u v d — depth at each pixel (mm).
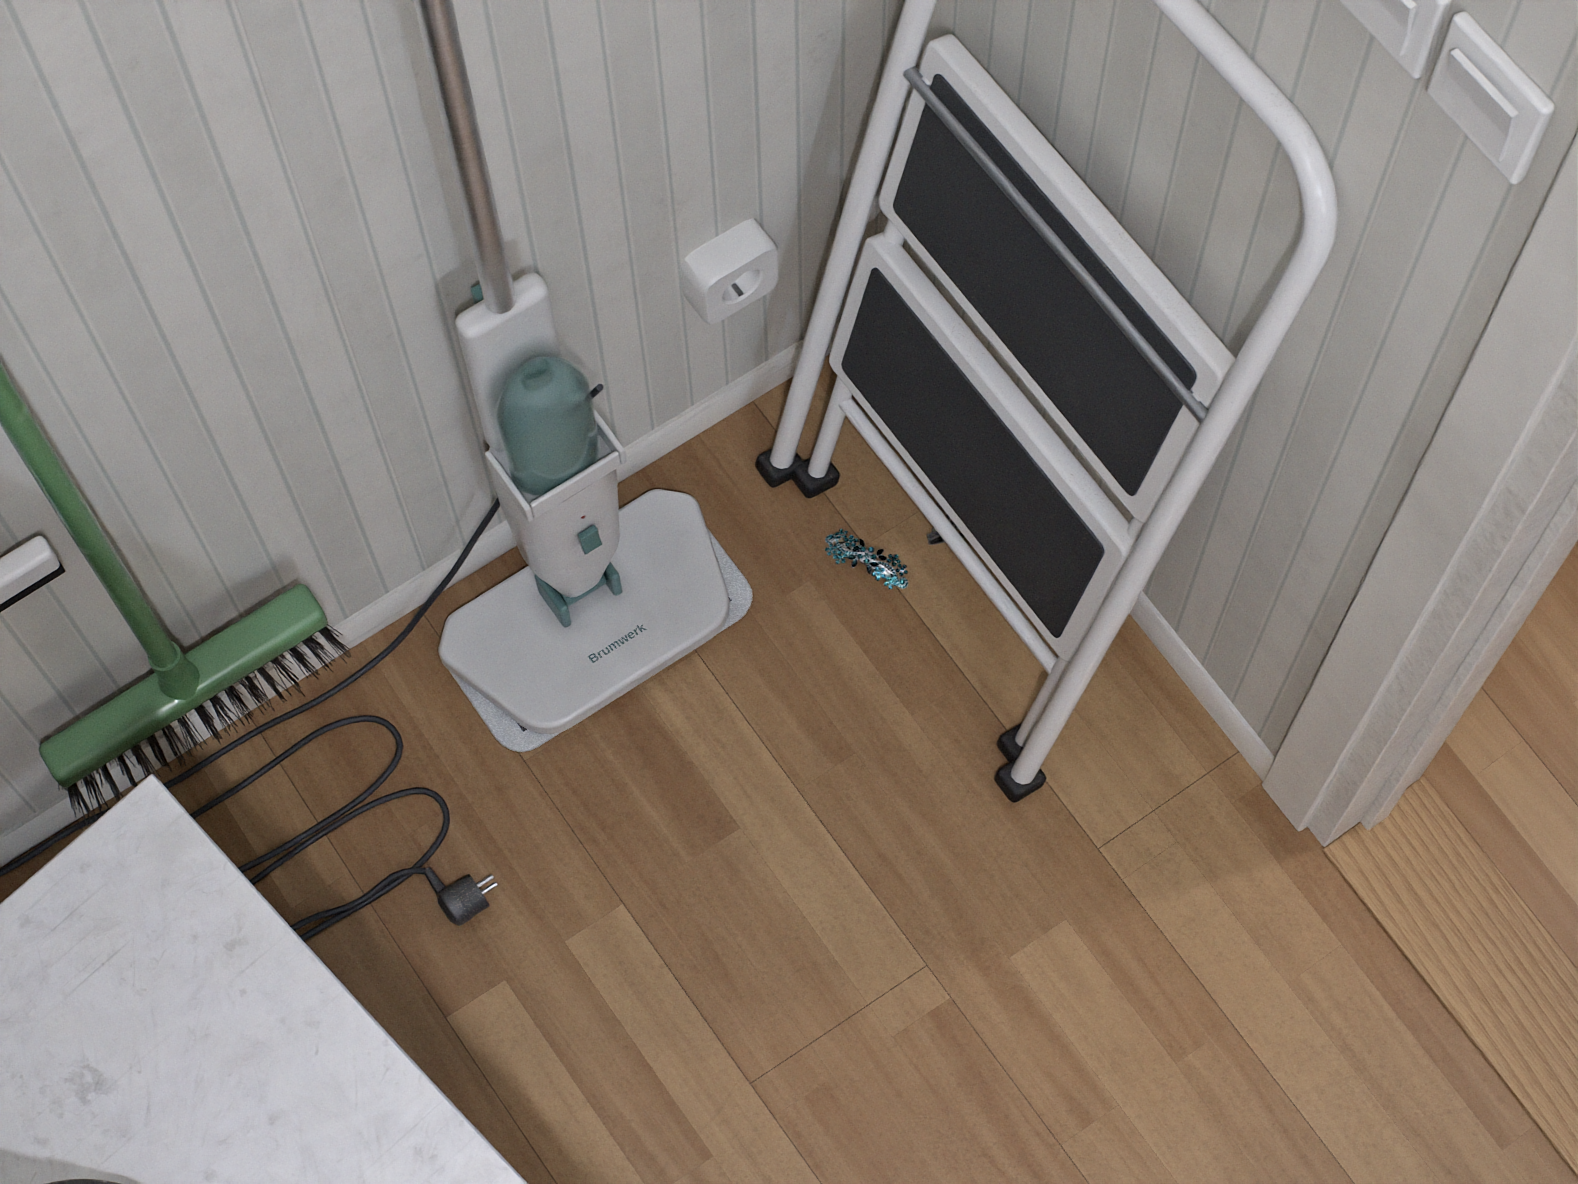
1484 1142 2309
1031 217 1978
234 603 2301
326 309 1999
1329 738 2226
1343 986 2370
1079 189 1943
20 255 1700
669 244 2255
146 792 1586
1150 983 2374
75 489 1860
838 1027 2360
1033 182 1965
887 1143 2316
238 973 1540
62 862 1568
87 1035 1524
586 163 2059
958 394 2207
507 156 1979
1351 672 2103
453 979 2379
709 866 2422
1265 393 1979
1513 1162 2301
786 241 2387
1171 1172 2303
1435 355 1705
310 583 2362
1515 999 2358
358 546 2361
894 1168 2307
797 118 2209
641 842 2431
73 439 1923
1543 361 1560
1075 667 2226
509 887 2414
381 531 2365
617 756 2465
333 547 2332
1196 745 2466
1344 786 2289
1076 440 2086
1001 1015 2363
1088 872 2417
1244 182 1809
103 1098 1509
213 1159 1494
